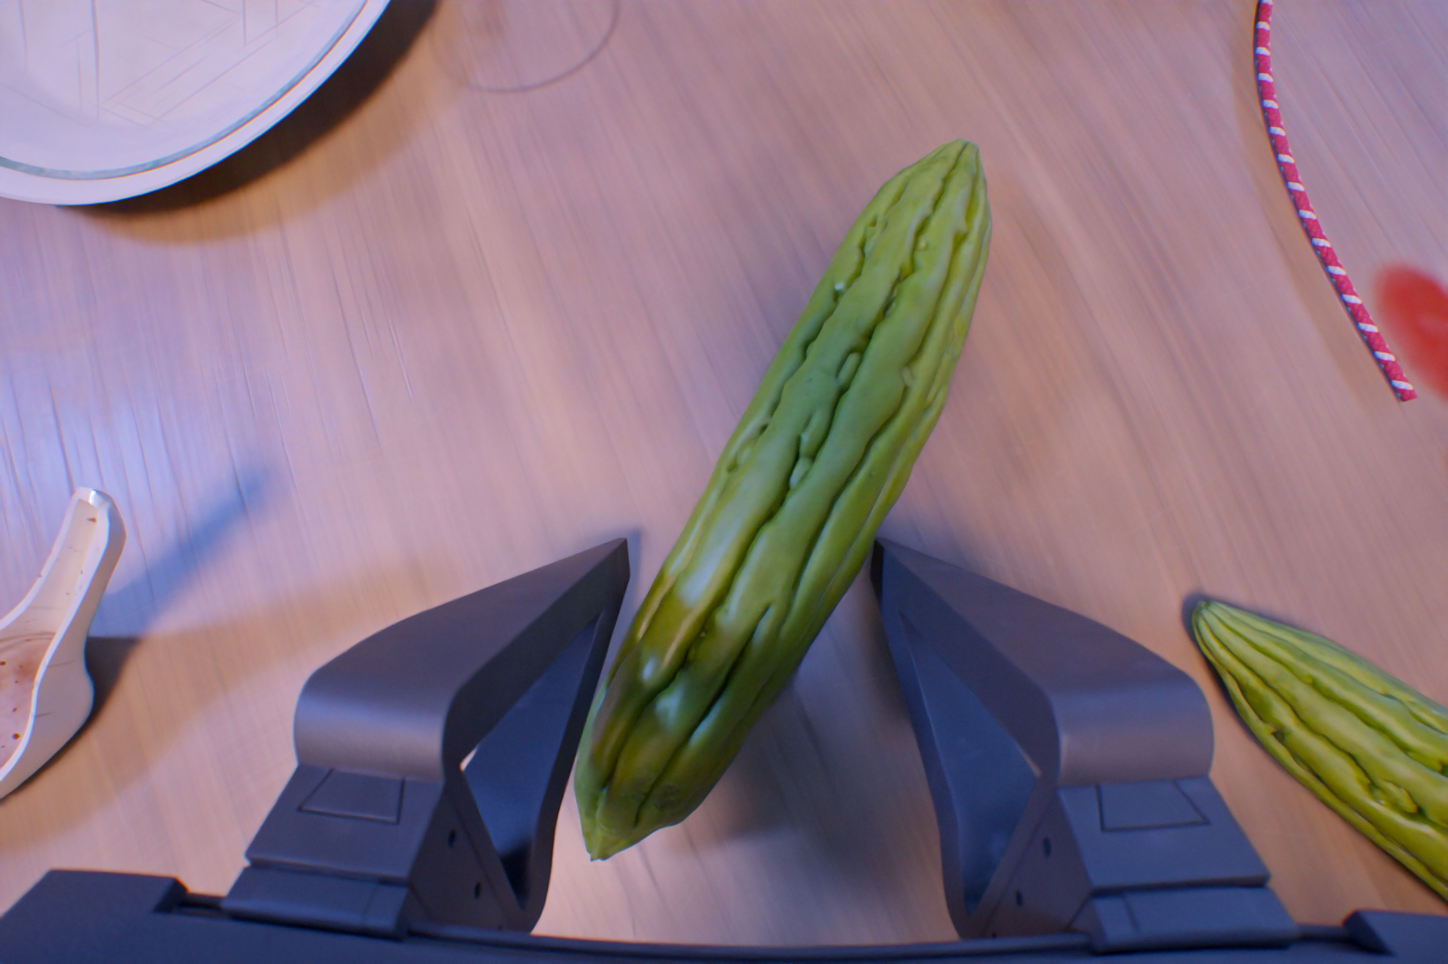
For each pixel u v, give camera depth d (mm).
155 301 174
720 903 152
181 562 164
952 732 108
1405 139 176
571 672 120
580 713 119
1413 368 167
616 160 177
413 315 172
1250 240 172
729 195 175
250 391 170
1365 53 180
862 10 183
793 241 173
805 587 126
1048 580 161
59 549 124
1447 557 160
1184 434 165
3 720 156
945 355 138
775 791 155
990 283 171
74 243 177
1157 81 180
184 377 171
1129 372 167
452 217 175
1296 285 170
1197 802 65
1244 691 141
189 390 170
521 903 95
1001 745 106
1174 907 56
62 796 156
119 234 178
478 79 182
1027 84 179
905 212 139
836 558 128
